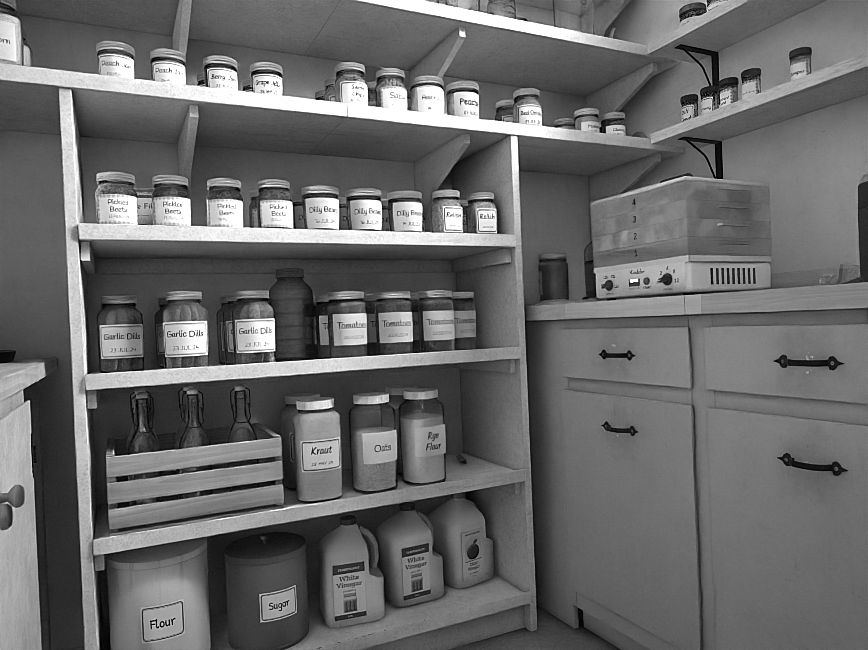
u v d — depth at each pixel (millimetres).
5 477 907
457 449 2065
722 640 1286
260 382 1778
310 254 1730
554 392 1804
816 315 1100
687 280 1404
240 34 1707
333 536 1668
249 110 1468
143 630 1389
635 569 1498
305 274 1856
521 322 1759
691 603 1353
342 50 1832
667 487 1400
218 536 1743
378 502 1564
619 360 1517
